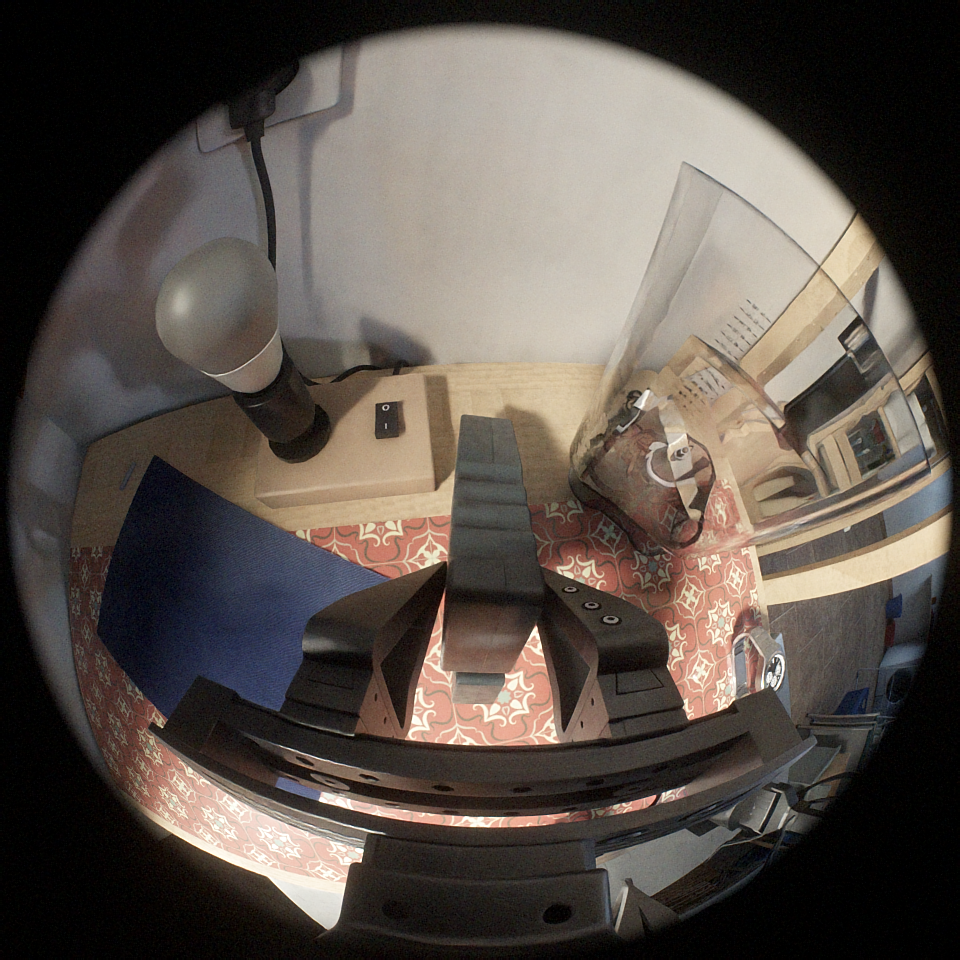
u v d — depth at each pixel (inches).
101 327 4.09
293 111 1.99
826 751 19.16
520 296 8.83
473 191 5.36
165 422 8.72
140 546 7.00
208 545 7.55
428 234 6.39
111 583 6.21
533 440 10.09
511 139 4.01
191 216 3.35
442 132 3.72
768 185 3.24
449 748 2.03
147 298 4.63
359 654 2.55
